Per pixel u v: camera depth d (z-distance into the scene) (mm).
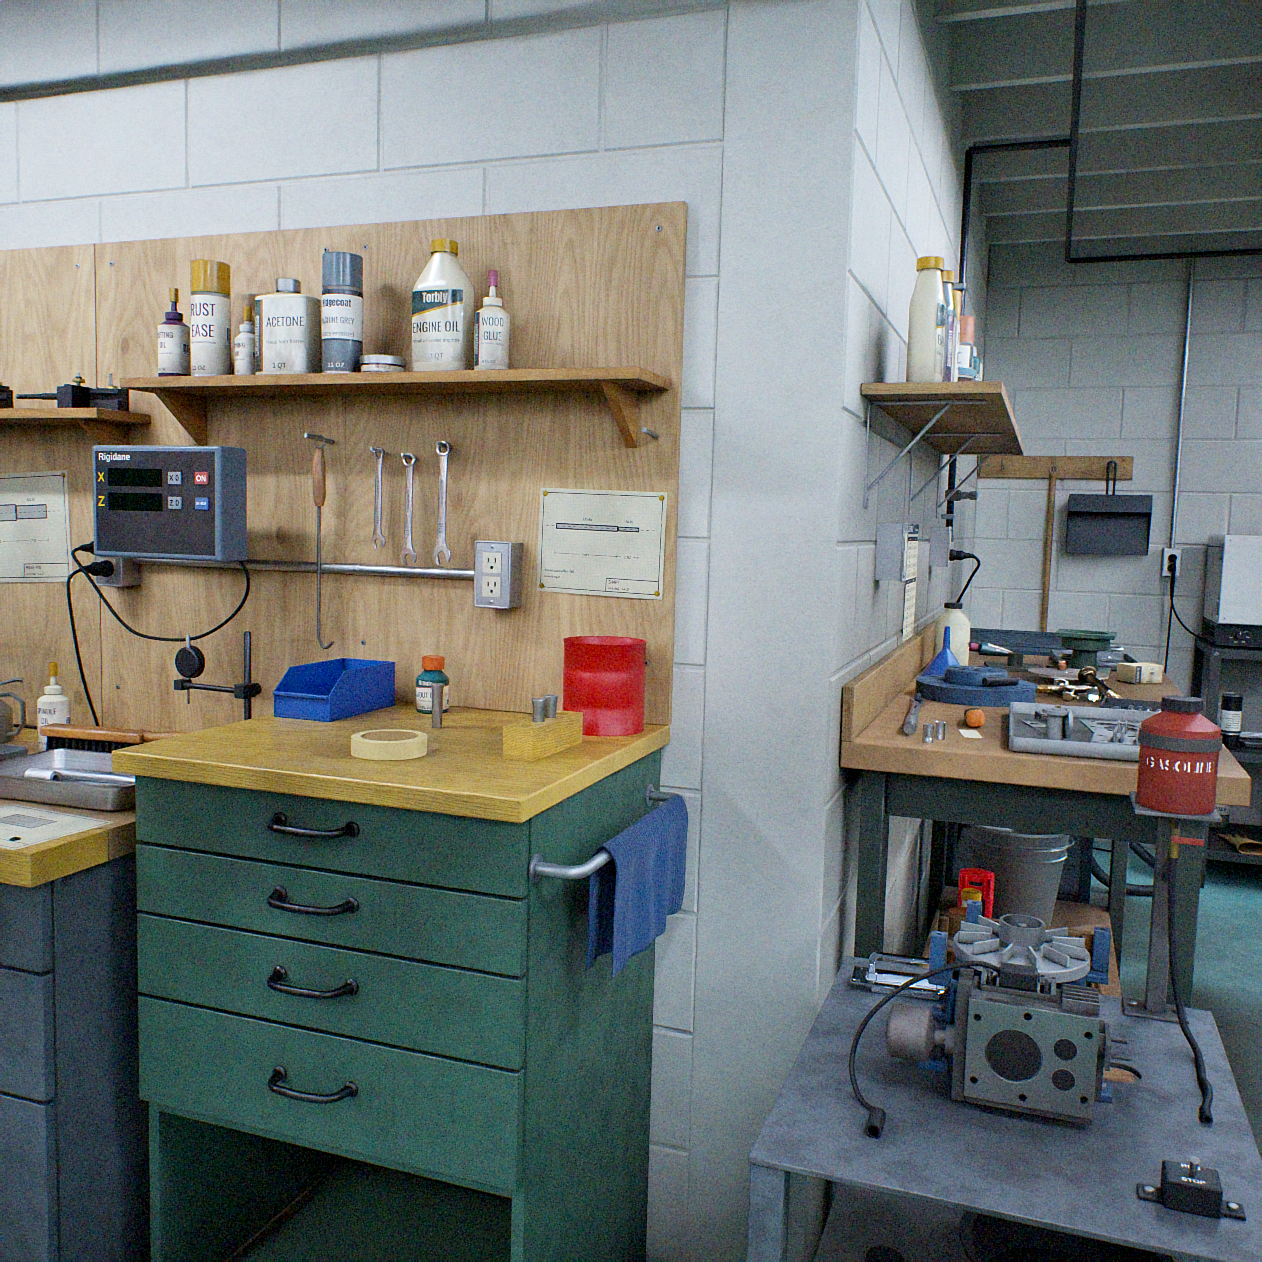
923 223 2529
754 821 1822
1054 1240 1550
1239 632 4039
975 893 2579
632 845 1512
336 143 1984
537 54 1846
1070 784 1750
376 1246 1818
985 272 4511
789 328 1742
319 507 1983
